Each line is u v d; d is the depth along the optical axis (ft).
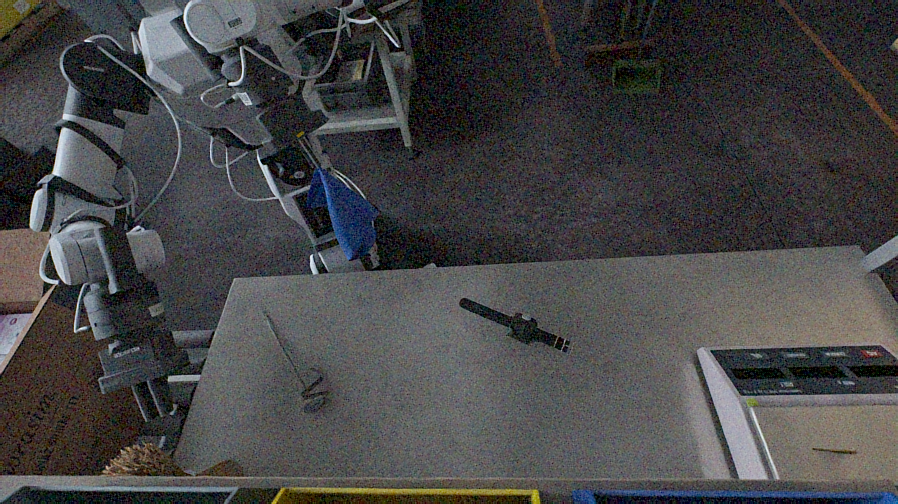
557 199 6.406
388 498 0.996
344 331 2.693
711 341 2.366
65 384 2.618
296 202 3.706
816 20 8.055
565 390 2.318
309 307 2.828
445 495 0.984
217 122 2.734
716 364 2.133
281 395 2.508
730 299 2.489
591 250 5.825
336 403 2.439
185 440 2.429
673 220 5.930
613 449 2.127
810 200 5.829
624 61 7.706
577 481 0.977
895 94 6.733
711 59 7.800
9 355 2.116
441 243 6.218
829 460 1.715
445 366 2.480
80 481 1.121
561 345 2.446
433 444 2.248
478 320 2.618
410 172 7.136
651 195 6.223
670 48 8.142
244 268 6.425
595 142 6.980
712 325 2.416
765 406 1.858
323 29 2.612
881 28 7.682
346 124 6.760
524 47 8.787
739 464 1.947
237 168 7.770
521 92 7.964
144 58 2.459
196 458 2.364
